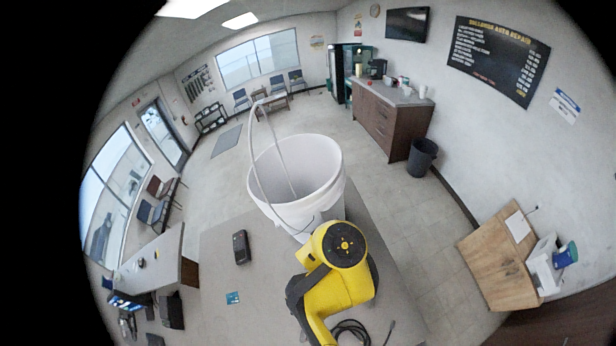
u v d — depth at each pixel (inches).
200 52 50.38
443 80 51.21
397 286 23.11
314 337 7.09
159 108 44.56
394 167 86.87
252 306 19.92
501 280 39.11
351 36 92.00
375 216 70.75
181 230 19.61
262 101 112.36
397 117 63.34
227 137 111.90
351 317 20.53
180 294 17.25
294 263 24.58
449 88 50.96
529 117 26.53
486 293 46.82
